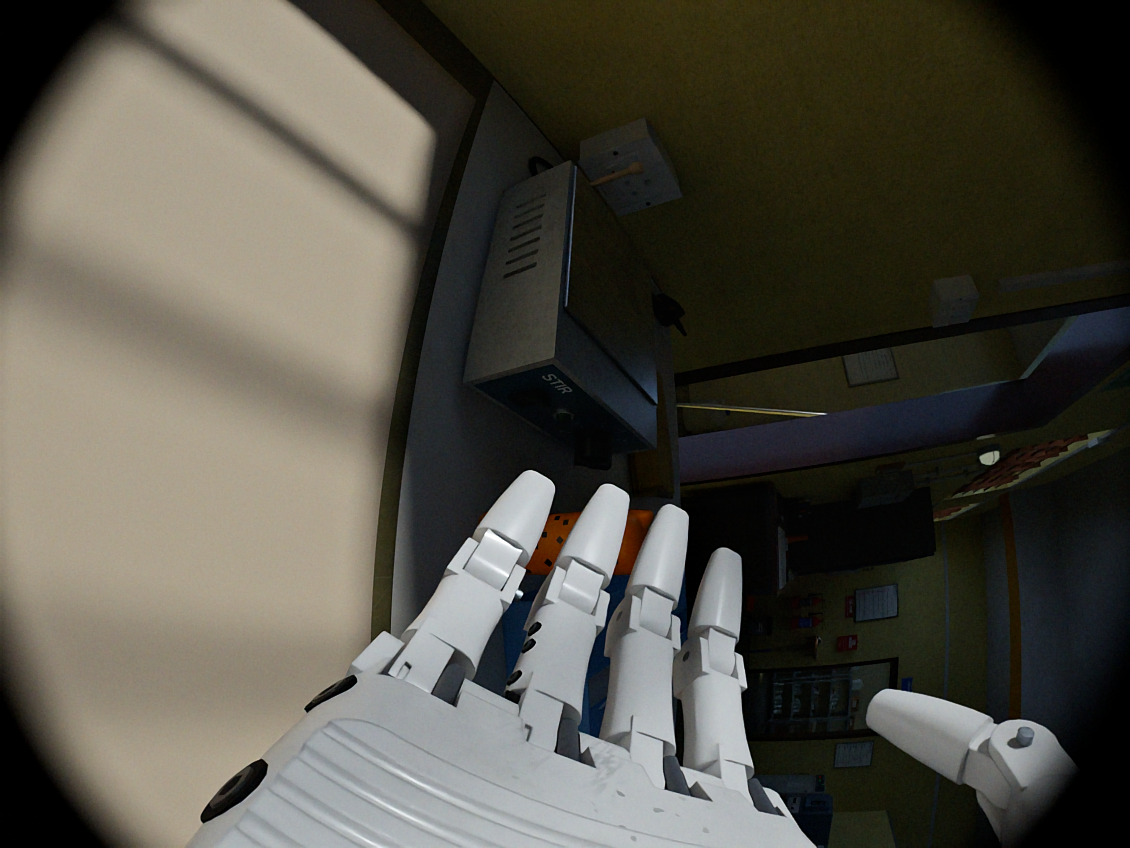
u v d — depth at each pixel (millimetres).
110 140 95
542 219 290
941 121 318
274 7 153
